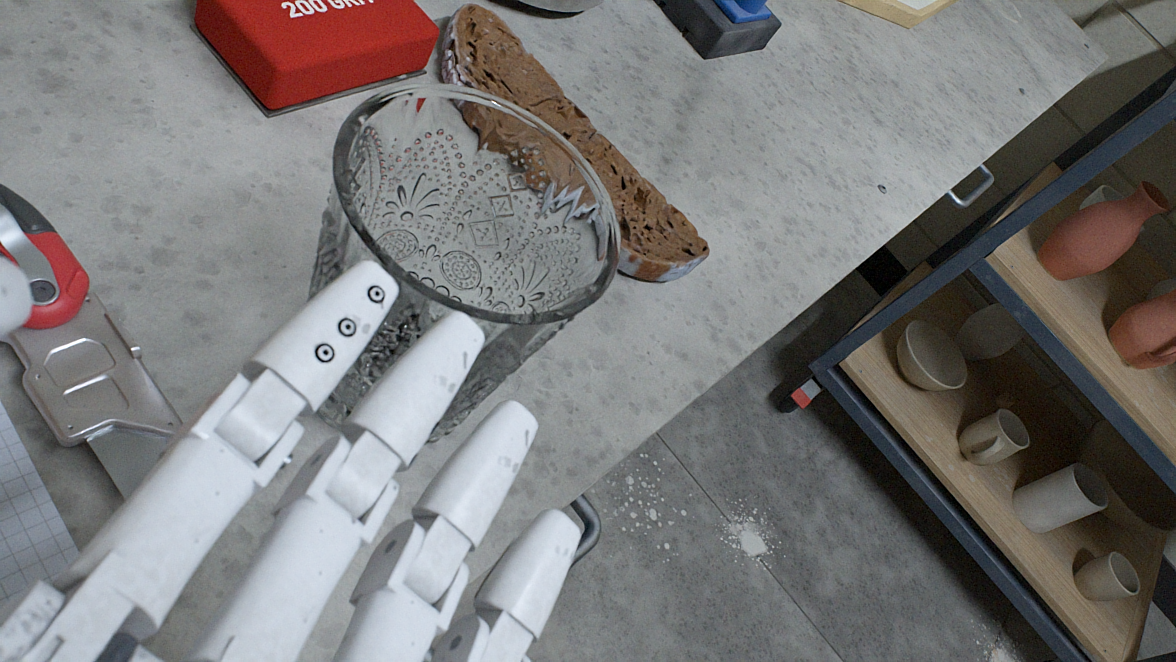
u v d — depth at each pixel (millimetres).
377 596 134
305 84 332
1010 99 779
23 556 213
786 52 598
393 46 356
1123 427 1266
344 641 130
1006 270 1289
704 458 1512
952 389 1663
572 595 1236
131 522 108
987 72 789
